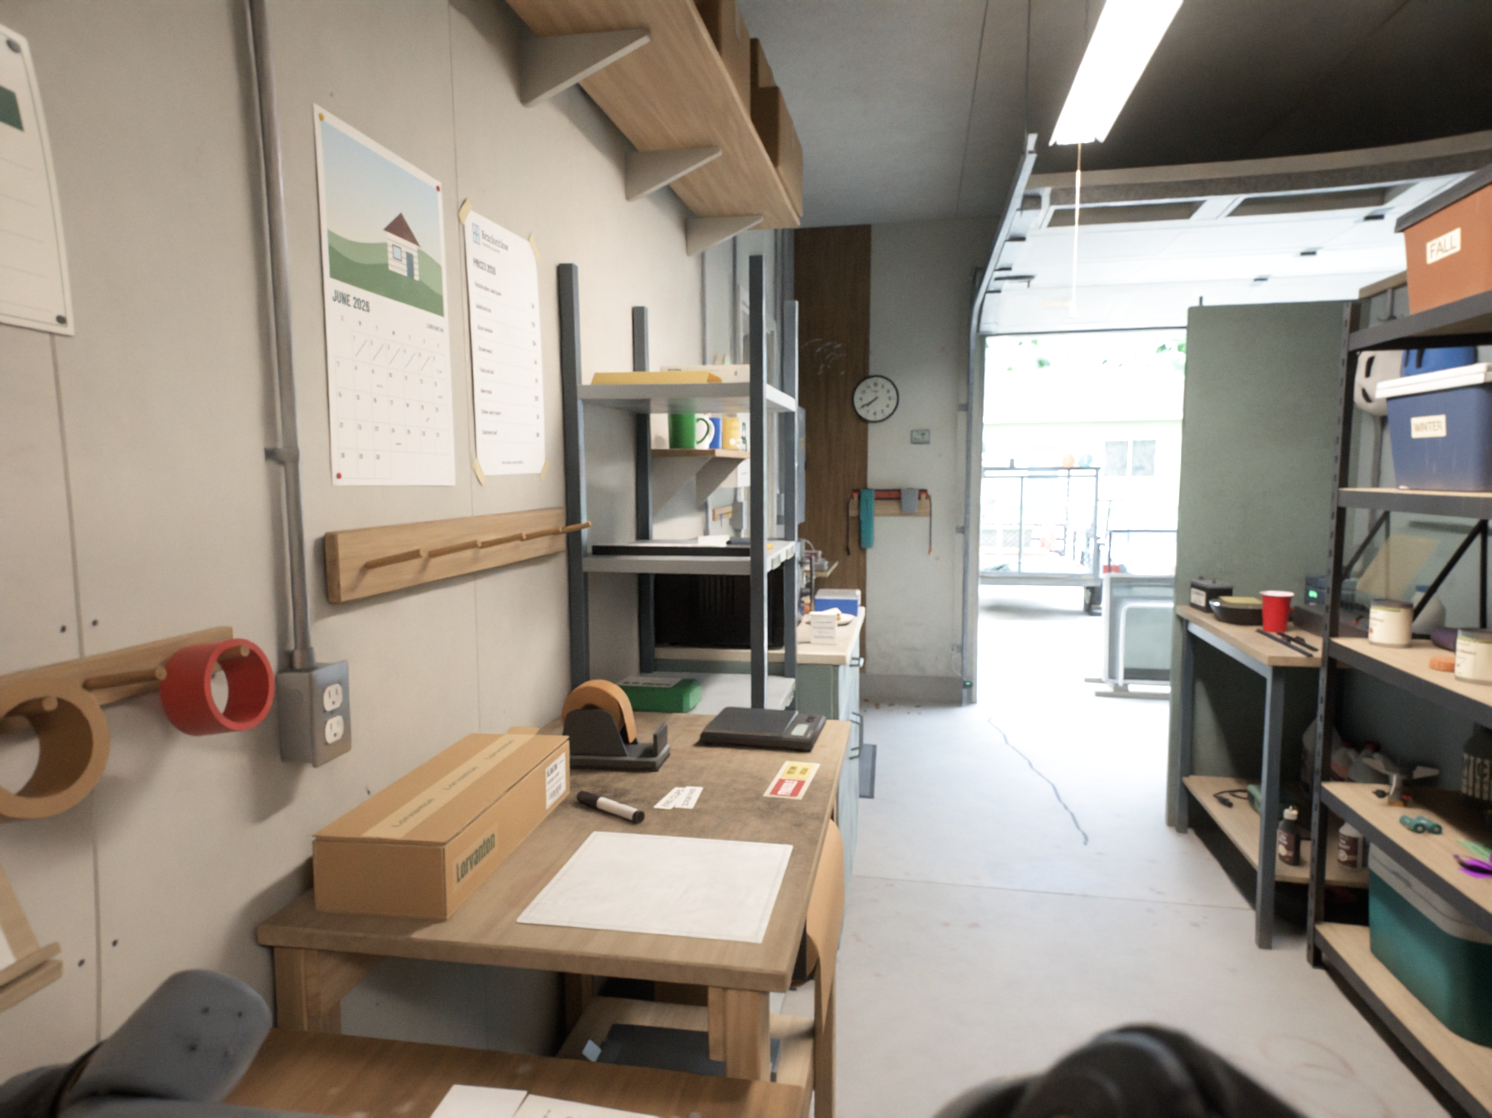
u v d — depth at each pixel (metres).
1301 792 3.313
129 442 0.874
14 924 0.630
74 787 0.730
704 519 3.173
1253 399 3.357
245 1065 0.570
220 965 1.000
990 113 3.615
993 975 2.532
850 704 2.821
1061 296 4.590
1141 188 2.939
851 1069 2.144
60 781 0.738
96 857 0.852
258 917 1.054
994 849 3.348
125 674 0.808
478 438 1.539
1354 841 2.672
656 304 2.569
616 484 2.242
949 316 5.181
